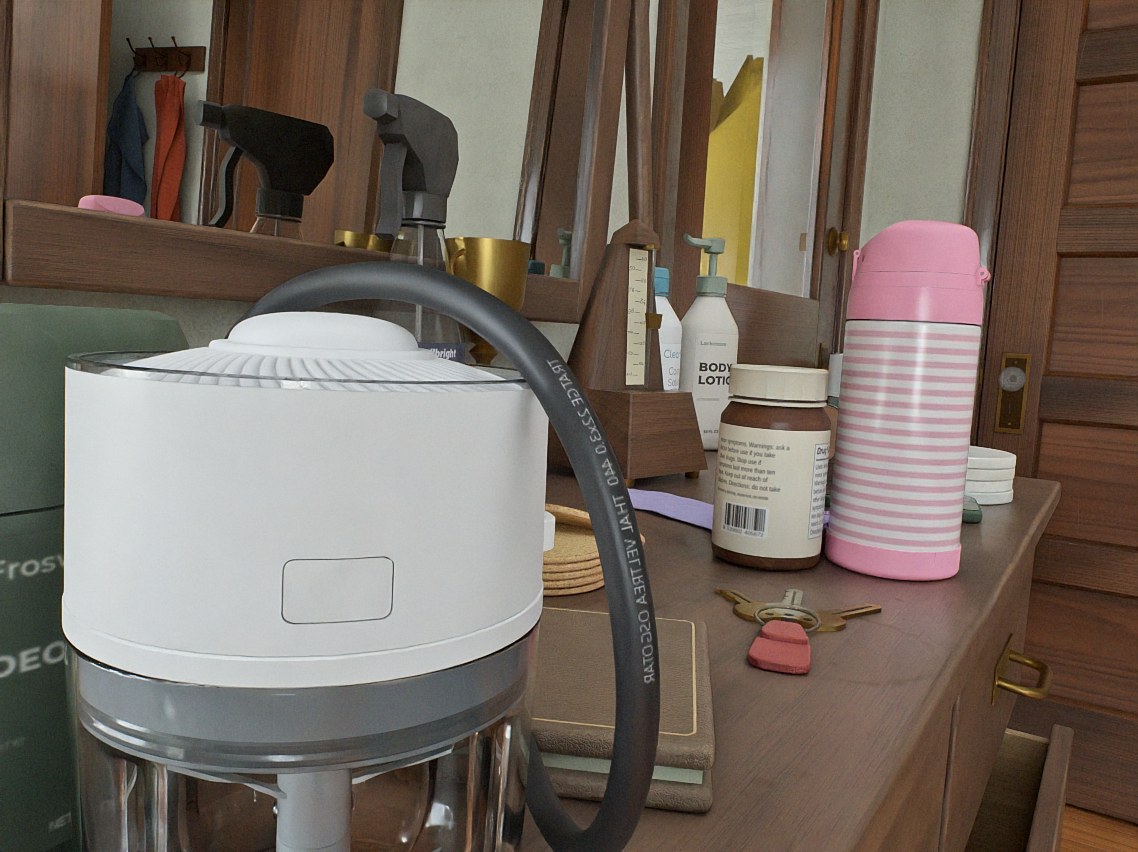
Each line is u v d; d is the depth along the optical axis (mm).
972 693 532
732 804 233
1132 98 1797
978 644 402
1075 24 1831
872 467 467
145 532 124
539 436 152
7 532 172
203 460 121
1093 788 1900
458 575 134
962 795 542
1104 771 1887
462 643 136
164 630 124
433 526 130
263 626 123
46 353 175
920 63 1994
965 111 1951
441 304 152
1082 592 1899
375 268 161
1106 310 1844
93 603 130
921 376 454
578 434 136
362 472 124
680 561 482
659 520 586
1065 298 1882
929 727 303
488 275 660
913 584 461
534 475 150
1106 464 1861
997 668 634
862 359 471
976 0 1925
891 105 2033
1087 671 1903
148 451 123
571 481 720
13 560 174
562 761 232
